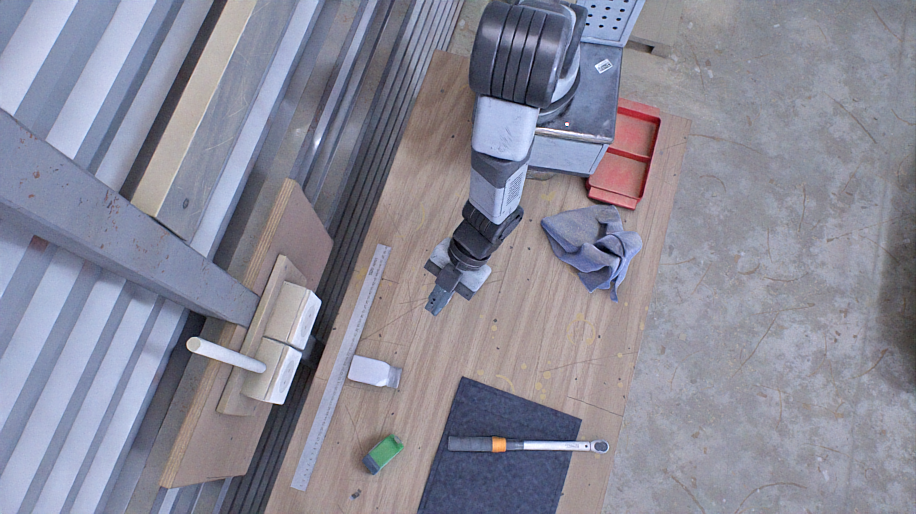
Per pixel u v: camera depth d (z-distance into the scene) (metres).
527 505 1.199
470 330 1.294
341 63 1.029
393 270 1.328
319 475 1.216
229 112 0.673
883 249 2.231
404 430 1.240
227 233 0.985
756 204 2.275
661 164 1.396
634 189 1.374
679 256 2.221
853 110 2.379
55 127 0.574
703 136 2.348
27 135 0.417
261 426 1.127
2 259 0.547
